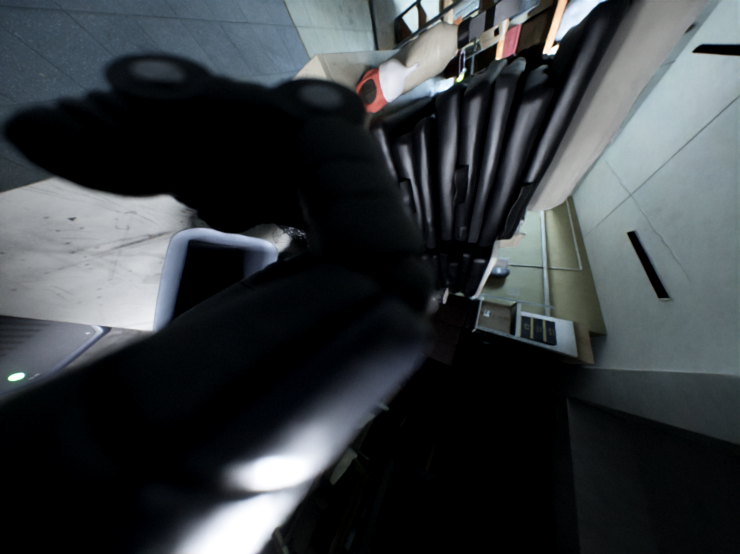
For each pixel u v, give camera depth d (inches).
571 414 59.52
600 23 7.43
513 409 133.71
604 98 9.52
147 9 23.67
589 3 84.39
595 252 90.16
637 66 8.39
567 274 92.45
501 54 105.21
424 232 24.61
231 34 30.75
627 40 7.95
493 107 11.02
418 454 90.80
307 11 39.89
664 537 40.44
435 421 153.99
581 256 96.72
